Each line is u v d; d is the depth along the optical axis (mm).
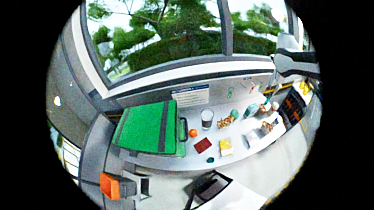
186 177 715
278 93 524
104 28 3233
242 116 407
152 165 299
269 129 226
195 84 399
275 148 509
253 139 269
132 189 332
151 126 277
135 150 207
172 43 3645
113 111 597
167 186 617
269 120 308
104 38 4244
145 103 484
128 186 323
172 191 550
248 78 367
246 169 554
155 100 468
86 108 631
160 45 3668
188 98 461
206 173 713
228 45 371
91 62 332
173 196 480
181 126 380
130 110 370
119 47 3760
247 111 361
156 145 218
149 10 4585
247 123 363
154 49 3666
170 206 326
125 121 316
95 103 545
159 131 257
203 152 324
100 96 480
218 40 3394
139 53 3763
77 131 855
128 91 466
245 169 561
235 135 340
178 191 548
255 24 2852
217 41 3398
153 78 449
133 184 402
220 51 3797
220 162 264
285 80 385
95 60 352
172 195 494
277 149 469
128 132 267
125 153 349
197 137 391
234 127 375
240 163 665
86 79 334
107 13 1302
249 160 635
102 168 307
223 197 137
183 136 380
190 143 374
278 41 97
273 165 327
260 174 368
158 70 484
